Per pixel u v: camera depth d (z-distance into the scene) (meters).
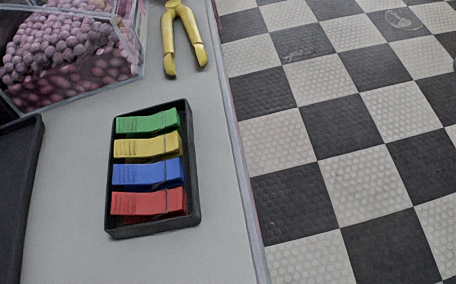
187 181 0.344
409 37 1.676
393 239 1.117
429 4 1.819
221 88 0.416
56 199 0.368
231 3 2.150
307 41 1.789
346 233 1.169
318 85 1.592
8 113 0.448
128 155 0.348
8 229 0.352
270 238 1.218
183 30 0.506
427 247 1.069
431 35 1.658
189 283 0.287
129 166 0.339
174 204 0.315
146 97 0.434
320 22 1.867
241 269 0.286
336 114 1.475
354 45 1.708
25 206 0.359
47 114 0.462
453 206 1.127
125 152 0.348
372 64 1.607
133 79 0.454
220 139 0.371
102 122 0.425
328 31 1.809
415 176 1.232
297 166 1.366
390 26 1.751
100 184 0.368
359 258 1.107
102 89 0.458
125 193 0.320
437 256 1.042
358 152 1.346
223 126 0.381
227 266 0.290
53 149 0.416
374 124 1.407
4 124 0.463
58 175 0.389
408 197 1.192
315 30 1.832
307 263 1.137
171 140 0.359
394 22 1.766
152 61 0.476
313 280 1.099
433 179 1.207
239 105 1.612
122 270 0.305
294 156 1.396
